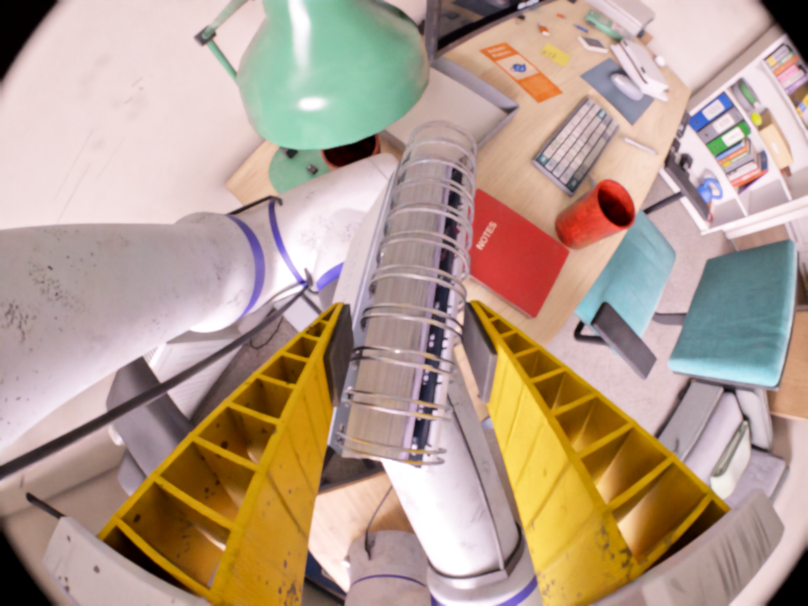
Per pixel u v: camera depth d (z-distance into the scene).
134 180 0.333
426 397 0.099
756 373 0.303
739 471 0.680
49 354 0.050
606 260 0.512
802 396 0.527
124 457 0.287
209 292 0.187
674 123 0.532
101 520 0.475
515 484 0.051
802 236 1.027
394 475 0.276
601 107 0.531
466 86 0.527
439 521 0.252
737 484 0.706
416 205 0.126
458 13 0.257
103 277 0.085
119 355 0.101
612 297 0.749
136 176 0.332
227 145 0.474
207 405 1.232
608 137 0.505
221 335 0.856
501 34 0.544
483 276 0.499
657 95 0.518
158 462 0.282
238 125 0.457
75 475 0.459
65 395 0.062
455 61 0.537
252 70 0.107
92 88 0.146
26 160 0.101
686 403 1.085
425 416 0.074
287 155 0.487
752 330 0.351
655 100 0.536
